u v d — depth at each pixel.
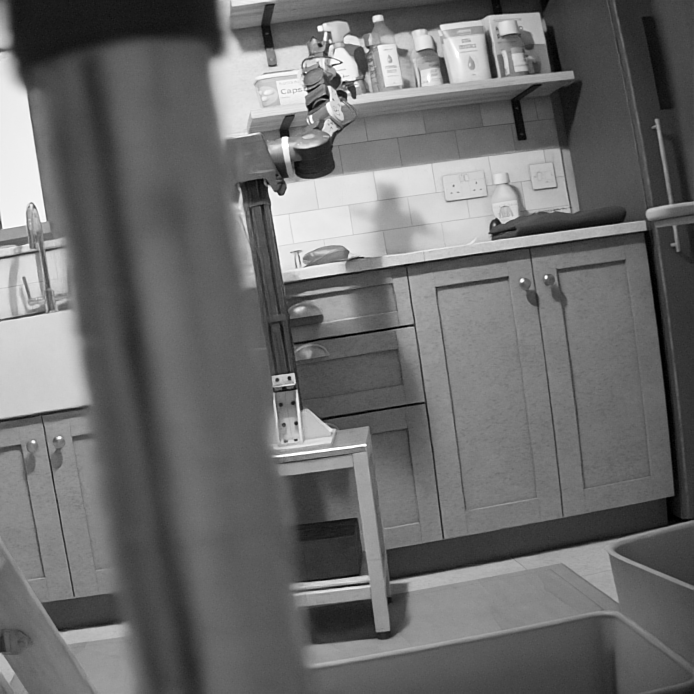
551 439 2.875
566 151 3.387
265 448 0.174
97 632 2.939
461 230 3.411
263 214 2.546
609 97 2.924
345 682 1.623
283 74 3.149
